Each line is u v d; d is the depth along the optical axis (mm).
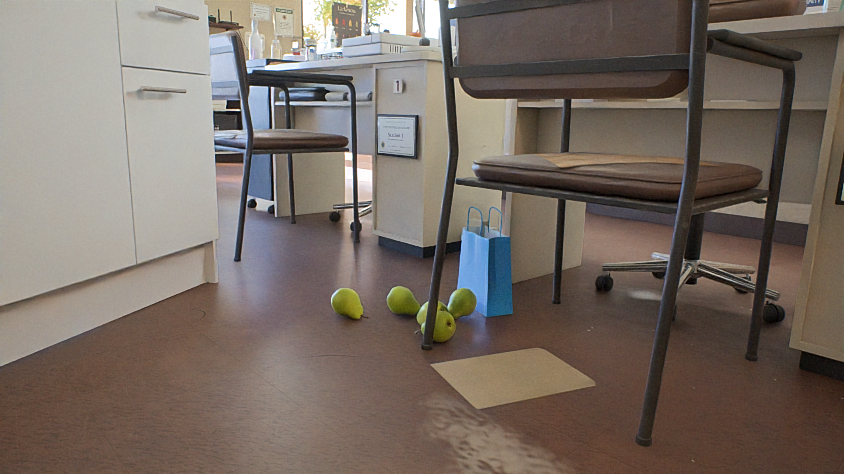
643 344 1435
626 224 3066
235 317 1554
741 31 1277
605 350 1392
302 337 1428
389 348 1374
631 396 1164
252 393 1139
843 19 1140
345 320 1552
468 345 1403
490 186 1274
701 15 871
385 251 2338
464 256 1702
